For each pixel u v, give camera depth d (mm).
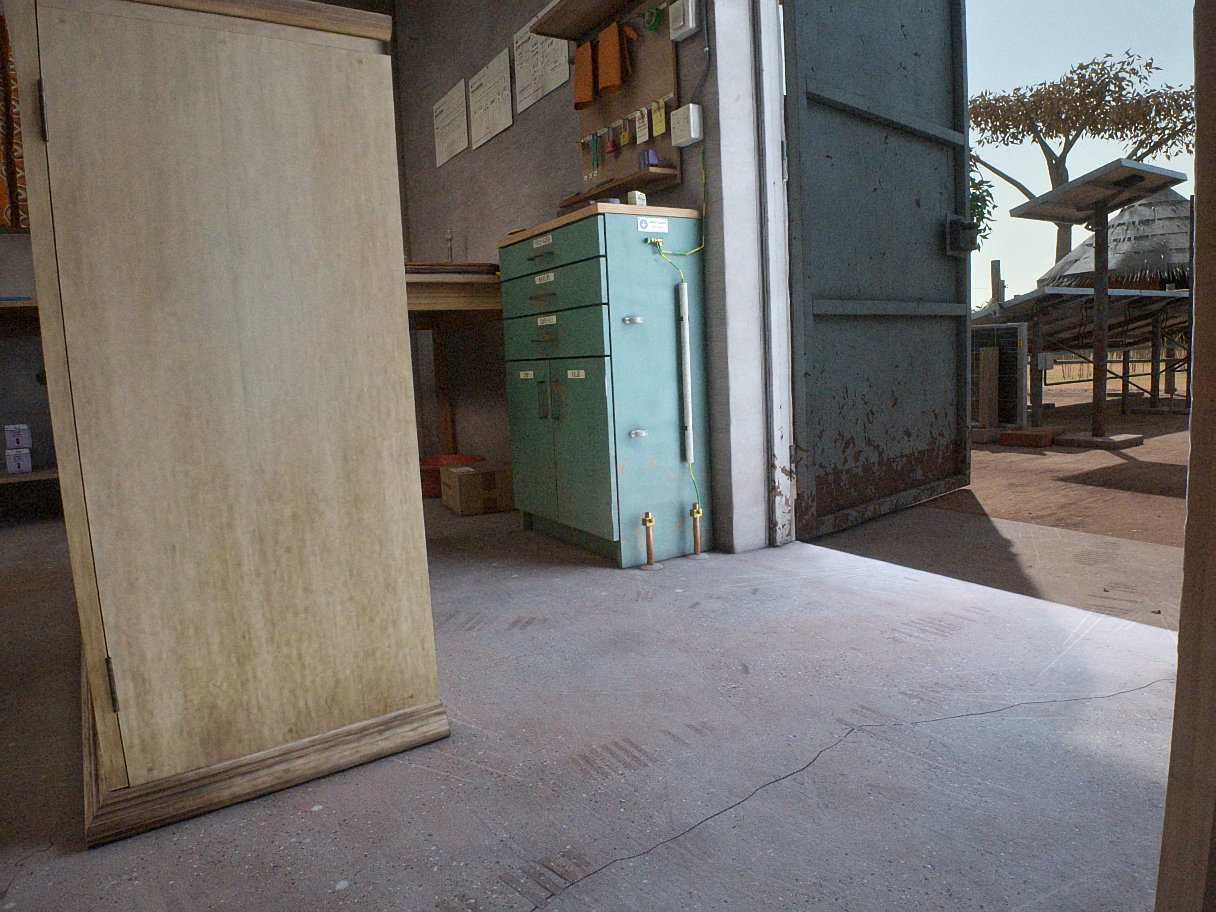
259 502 972
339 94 989
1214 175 422
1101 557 1828
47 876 809
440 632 1564
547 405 2183
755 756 1022
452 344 3676
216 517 944
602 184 2212
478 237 3279
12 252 3168
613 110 2270
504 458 3290
